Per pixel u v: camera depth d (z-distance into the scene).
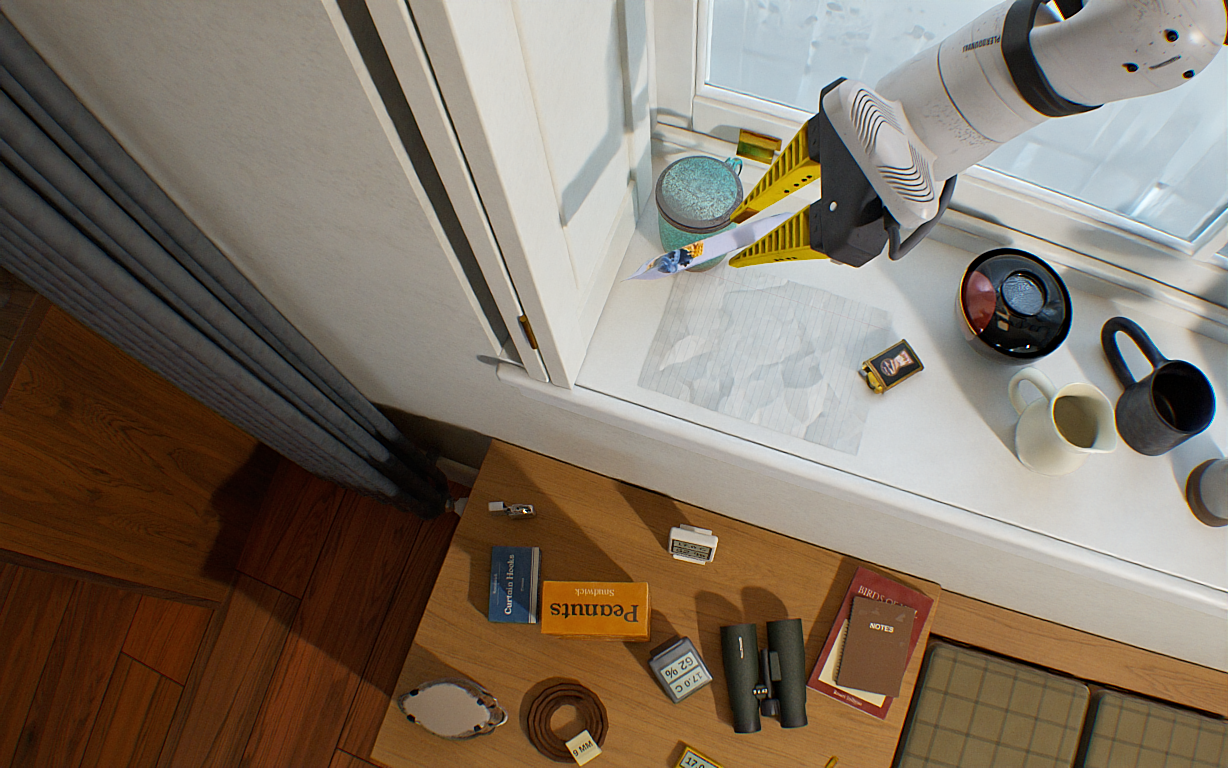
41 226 0.538
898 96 0.472
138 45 0.515
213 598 1.712
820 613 1.221
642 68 0.752
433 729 1.107
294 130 0.568
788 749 1.159
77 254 0.583
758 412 0.885
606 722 1.170
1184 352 0.895
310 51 0.465
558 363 0.820
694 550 1.211
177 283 0.717
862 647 1.175
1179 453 0.856
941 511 0.846
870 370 0.884
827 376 0.895
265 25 0.451
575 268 0.769
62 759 1.630
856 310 0.919
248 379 0.878
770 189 0.632
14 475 1.067
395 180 0.593
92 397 1.200
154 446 1.391
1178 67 0.346
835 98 0.455
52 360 1.092
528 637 1.221
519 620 1.200
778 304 0.924
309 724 1.665
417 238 0.681
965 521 0.842
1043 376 0.786
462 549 1.265
